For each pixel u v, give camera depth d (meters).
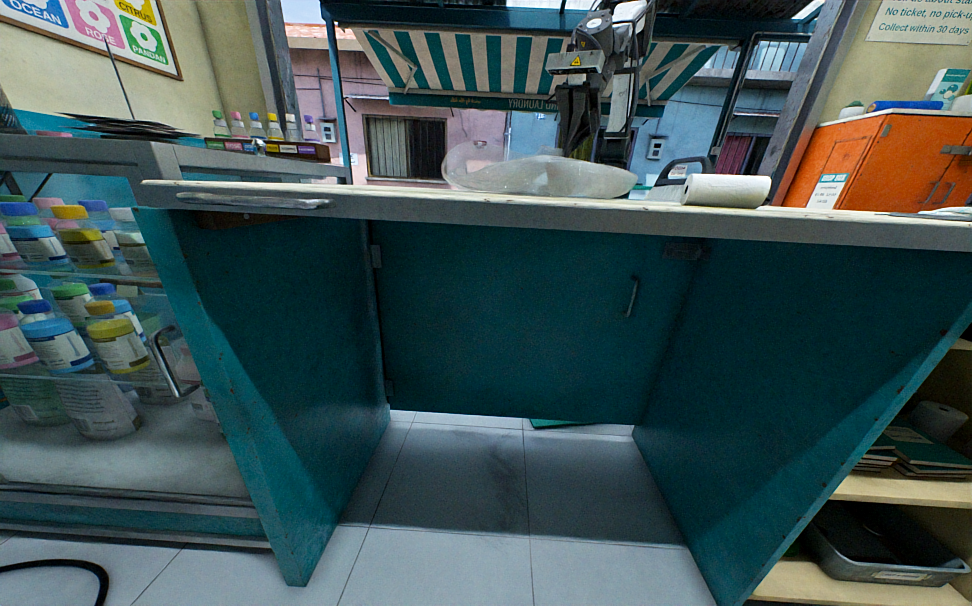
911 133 1.424
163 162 0.379
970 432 0.664
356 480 0.919
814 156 1.731
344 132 3.316
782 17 2.860
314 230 0.621
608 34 0.539
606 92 4.023
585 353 0.988
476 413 1.112
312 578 0.707
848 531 0.773
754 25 2.823
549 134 5.720
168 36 1.531
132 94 1.419
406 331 0.980
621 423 1.106
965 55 1.631
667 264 0.857
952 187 1.479
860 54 1.646
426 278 0.902
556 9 2.881
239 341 0.460
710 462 0.751
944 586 0.673
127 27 1.375
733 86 3.018
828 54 1.645
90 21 1.255
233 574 0.707
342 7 2.881
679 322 0.924
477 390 1.068
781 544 0.560
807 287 0.548
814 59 1.682
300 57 5.374
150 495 0.659
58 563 0.700
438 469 0.995
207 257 0.400
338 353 0.755
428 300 0.931
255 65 1.769
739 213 0.308
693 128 5.593
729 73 4.887
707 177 0.389
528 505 0.896
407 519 0.842
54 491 0.665
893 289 0.428
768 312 0.623
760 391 0.627
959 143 1.433
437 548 0.778
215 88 1.810
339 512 0.825
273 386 0.539
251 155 0.507
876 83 1.695
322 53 5.339
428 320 0.960
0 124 0.423
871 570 0.649
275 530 0.602
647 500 0.929
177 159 0.395
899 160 1.471
